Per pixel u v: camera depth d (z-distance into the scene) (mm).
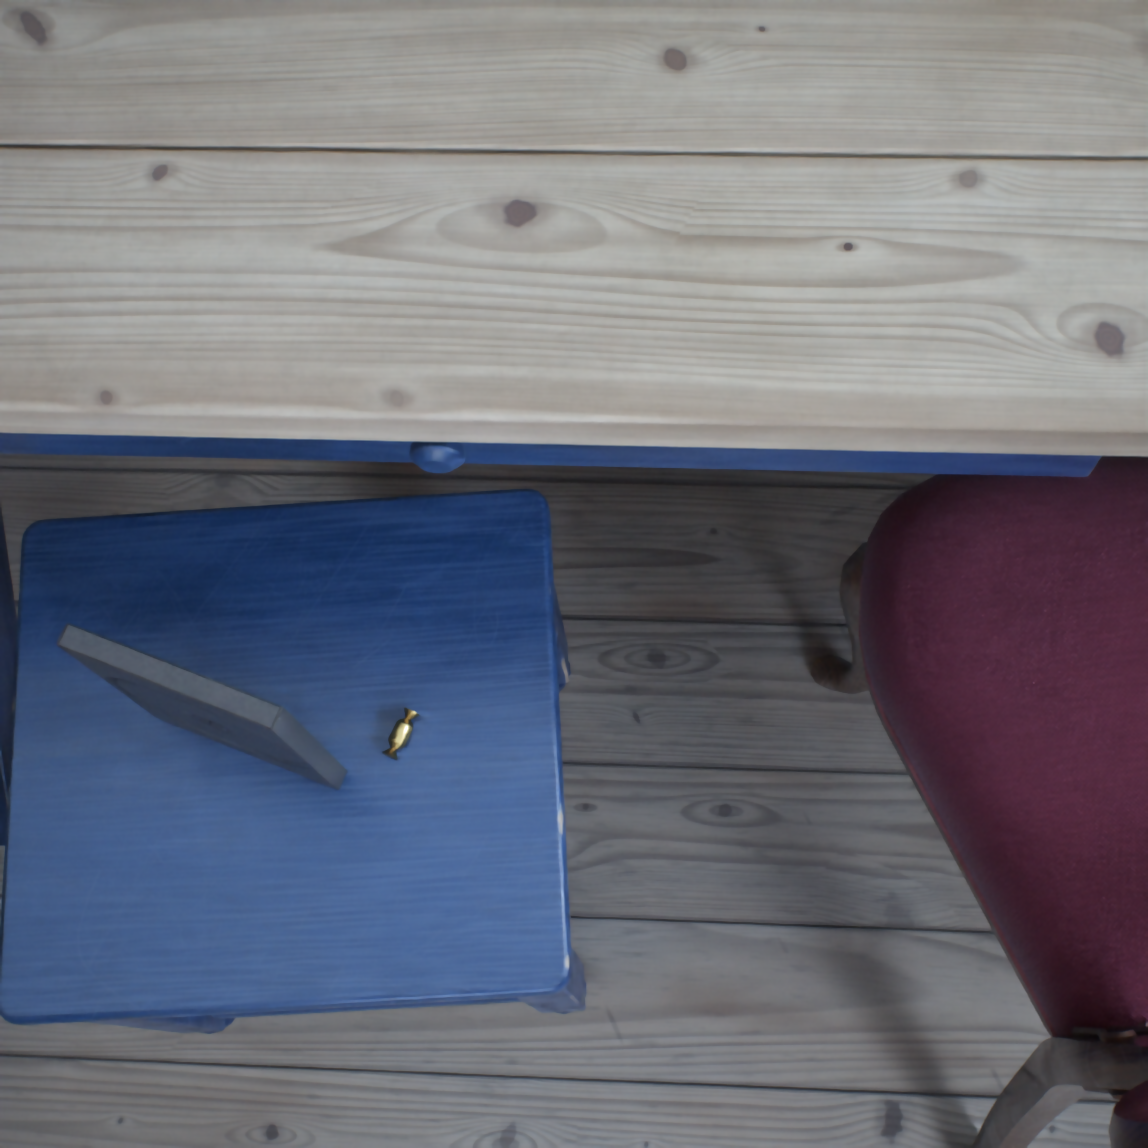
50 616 1114
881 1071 1431
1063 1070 998
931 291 828
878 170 850
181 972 1039
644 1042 1447
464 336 832
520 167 860
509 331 832
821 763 1514
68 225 861
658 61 876
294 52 887
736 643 1552
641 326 829
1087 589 1049
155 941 1045
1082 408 806
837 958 1461
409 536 1120
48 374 836
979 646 1047
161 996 1035
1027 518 1071
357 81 880
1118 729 1021
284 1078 1451
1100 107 855
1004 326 821
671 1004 1455
